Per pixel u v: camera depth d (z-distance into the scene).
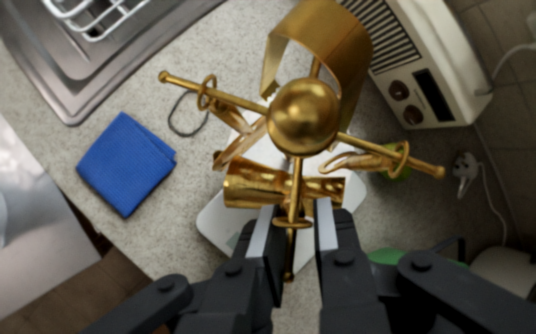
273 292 0.085
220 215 0.383
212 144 0.389
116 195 0.350
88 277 1.169
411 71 0.351
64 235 0.474
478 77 0.327
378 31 0.346
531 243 0.583
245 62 0.389
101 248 0.522
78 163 0.333
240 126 0.149
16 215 0.442
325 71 0.421
